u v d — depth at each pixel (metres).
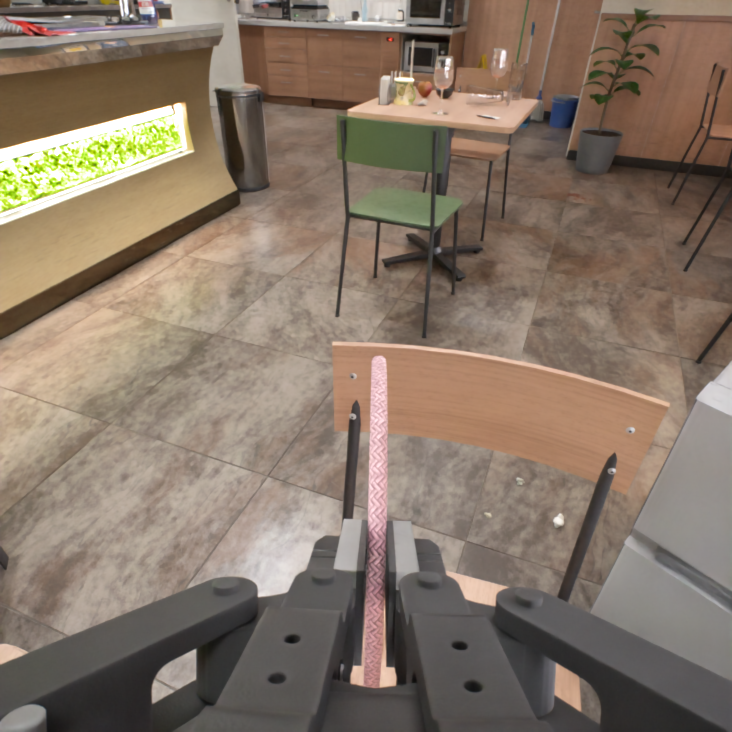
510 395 0.673
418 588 0.103
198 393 1.869
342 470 1.589
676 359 2.091
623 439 0.635
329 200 3.521
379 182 3.856
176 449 1.646
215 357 2.047
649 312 2.390
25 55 1.911
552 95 5.669
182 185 2.991
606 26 3.876
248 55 6.034
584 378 0.622
